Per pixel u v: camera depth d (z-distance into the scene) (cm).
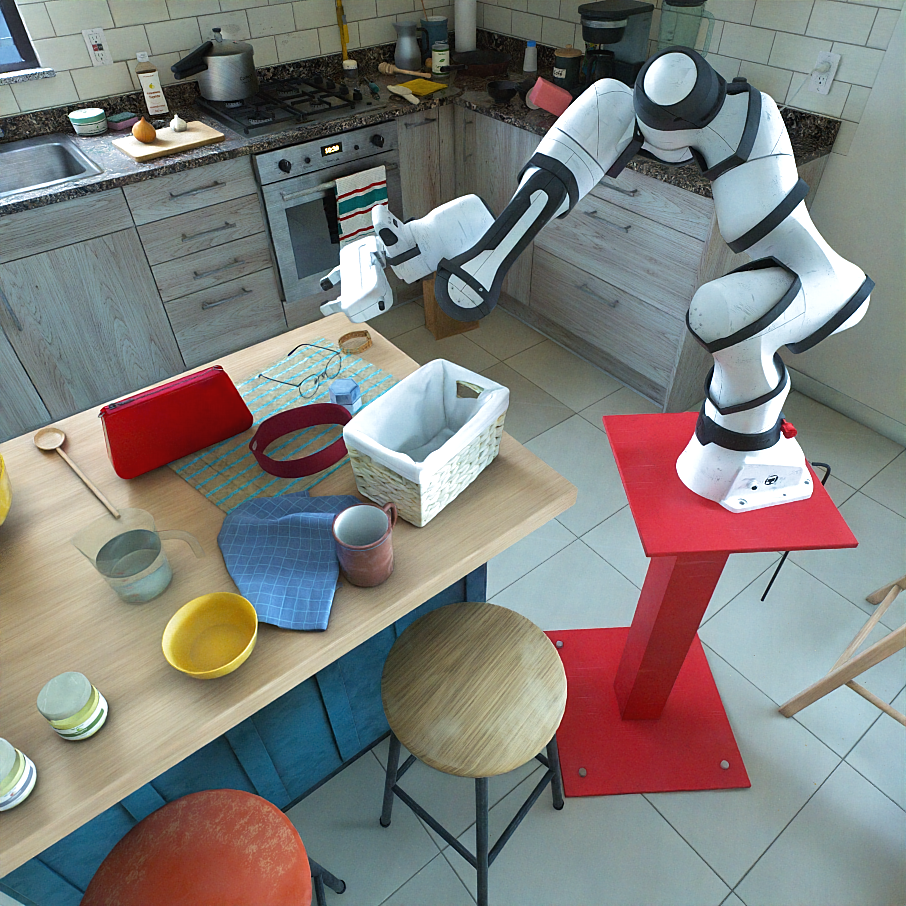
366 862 150.5
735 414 102.6
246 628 90.5
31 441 120.5
